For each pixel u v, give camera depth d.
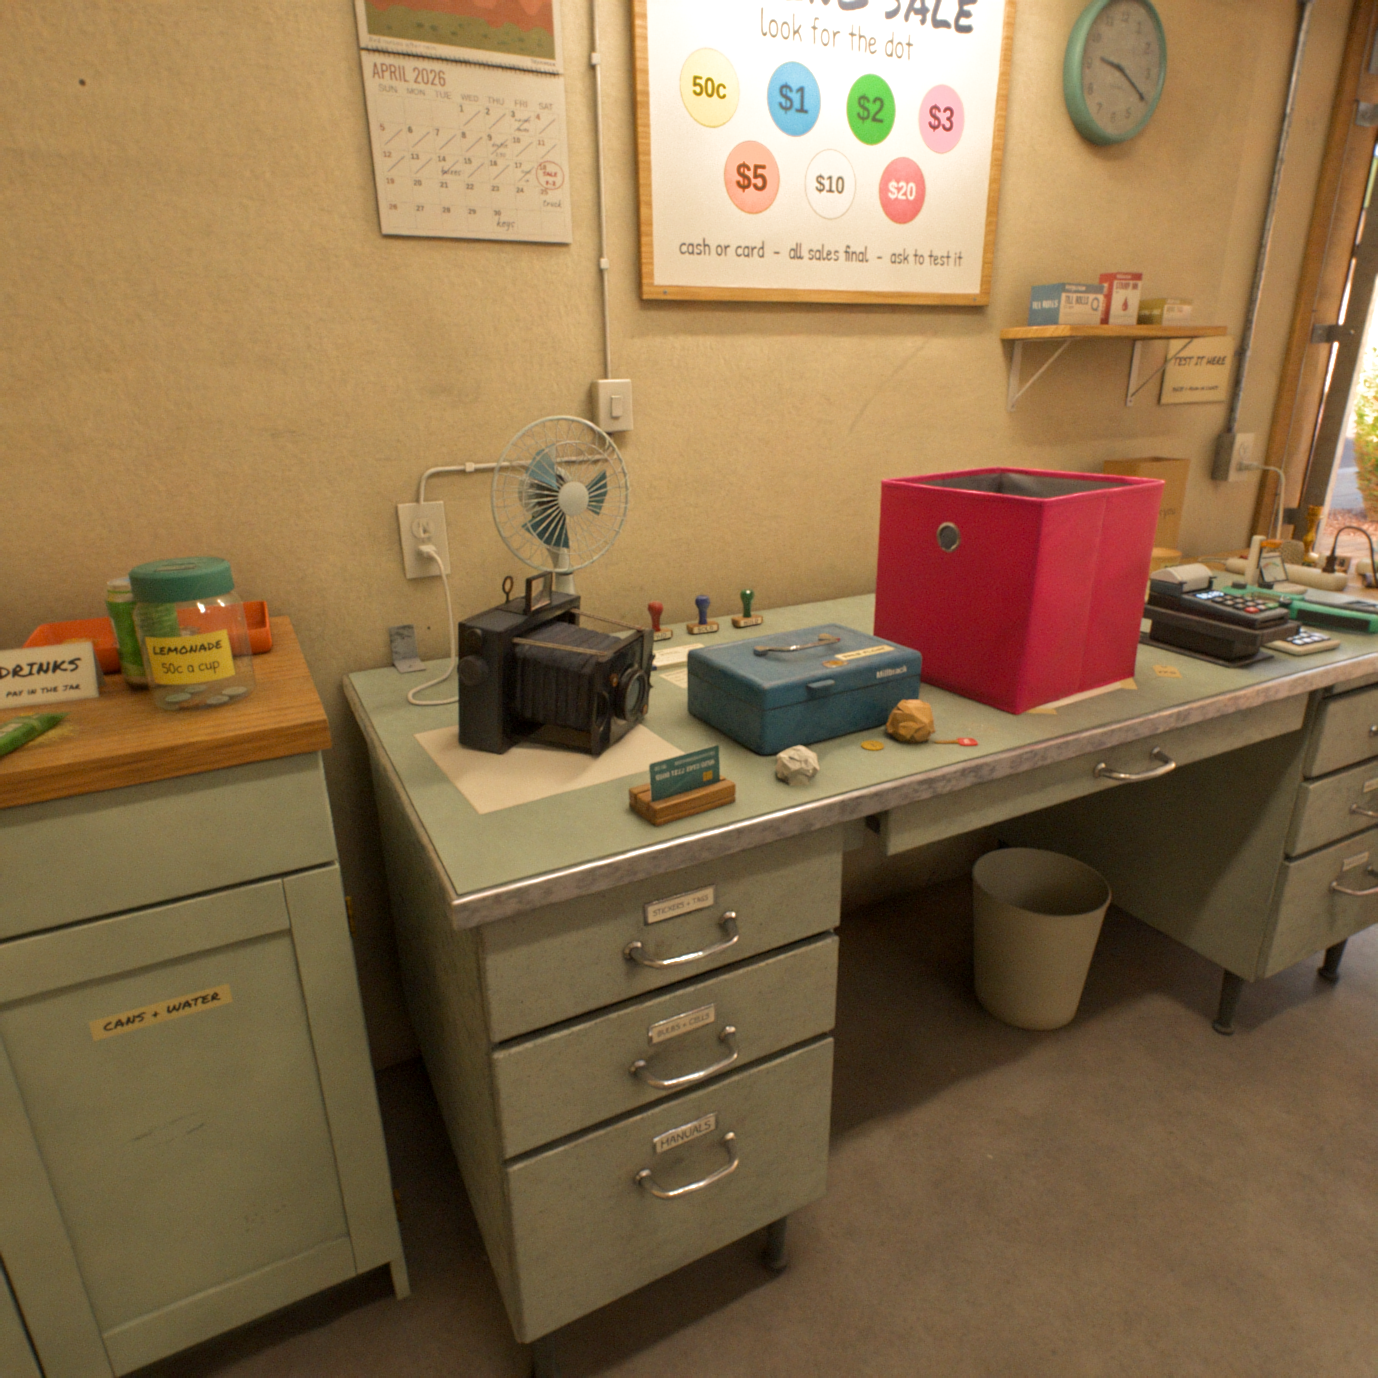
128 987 0.928
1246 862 1.557
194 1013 0.968
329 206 1.211
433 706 1.239
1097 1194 1.364
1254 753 1.512
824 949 1.036
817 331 1.604
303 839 0.961
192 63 1.103
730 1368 1.135
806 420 1.647
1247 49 1.872
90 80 1.065
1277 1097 1.537
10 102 1.039
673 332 1.482
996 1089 1.564
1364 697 1.441
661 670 1.371
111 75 1.072
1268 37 1.889
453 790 0.987
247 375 1.224
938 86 1.563
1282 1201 1.347
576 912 0.862
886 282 1.629
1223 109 1.890
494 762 1.056
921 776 1.009
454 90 1.233
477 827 0.906
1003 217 1.715
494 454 1.407
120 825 0.874
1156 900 1.733
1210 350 2.078
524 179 1.306
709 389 1.541
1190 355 2.052
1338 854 1.560
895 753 1.062
